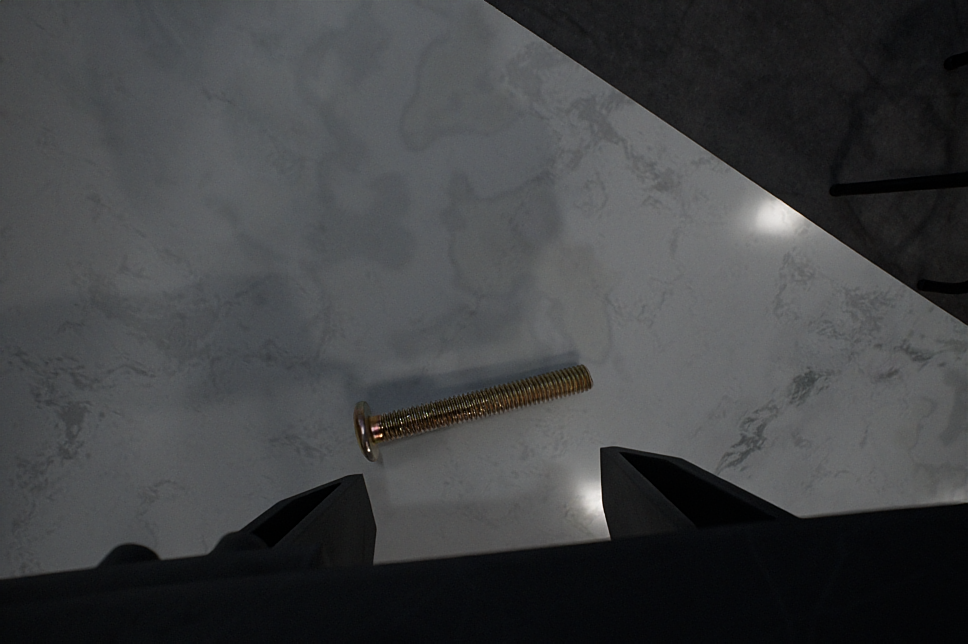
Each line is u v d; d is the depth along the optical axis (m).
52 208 0.110
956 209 1.022
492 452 0.135
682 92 0.908
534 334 0.129
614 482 0.081
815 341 0.139
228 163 0.112
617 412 0.137
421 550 0.139
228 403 0.124
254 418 0.126
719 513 0.071
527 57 0.115
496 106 0.116
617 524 0.082
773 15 0.897
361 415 0.116
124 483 0.125
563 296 0.128
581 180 0.122
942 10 0.930
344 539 0.078
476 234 0.122
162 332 0.118
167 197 0.112
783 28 0.904
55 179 0.109
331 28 0.109
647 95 0.902
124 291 0.115
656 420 0.139
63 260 0.113
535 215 0.123
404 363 0.127
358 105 0.113
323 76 0.111
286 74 0.110
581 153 0.121
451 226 0.121
